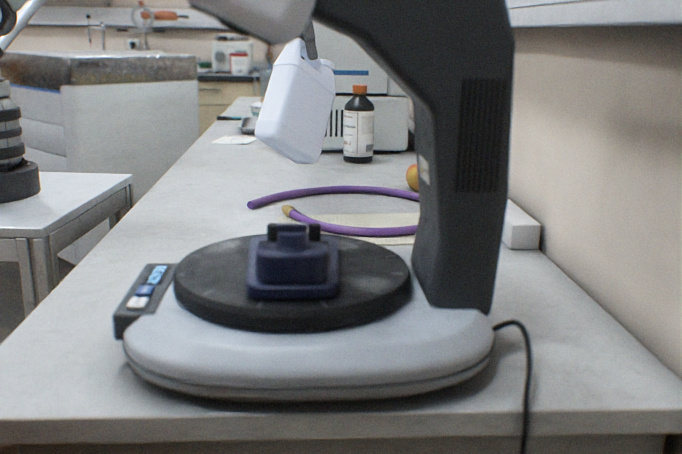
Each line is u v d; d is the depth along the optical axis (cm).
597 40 82.6
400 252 80.5
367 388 55.8
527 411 57.1
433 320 61.5
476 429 57.8
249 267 63.3
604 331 73.4
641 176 71.8
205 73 413.9
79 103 301.9
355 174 151.9
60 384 60.3
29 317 74.0
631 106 74.0
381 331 59.1
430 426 57.4
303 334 58.2
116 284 84.0
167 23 453.9
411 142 190.6
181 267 67.1
